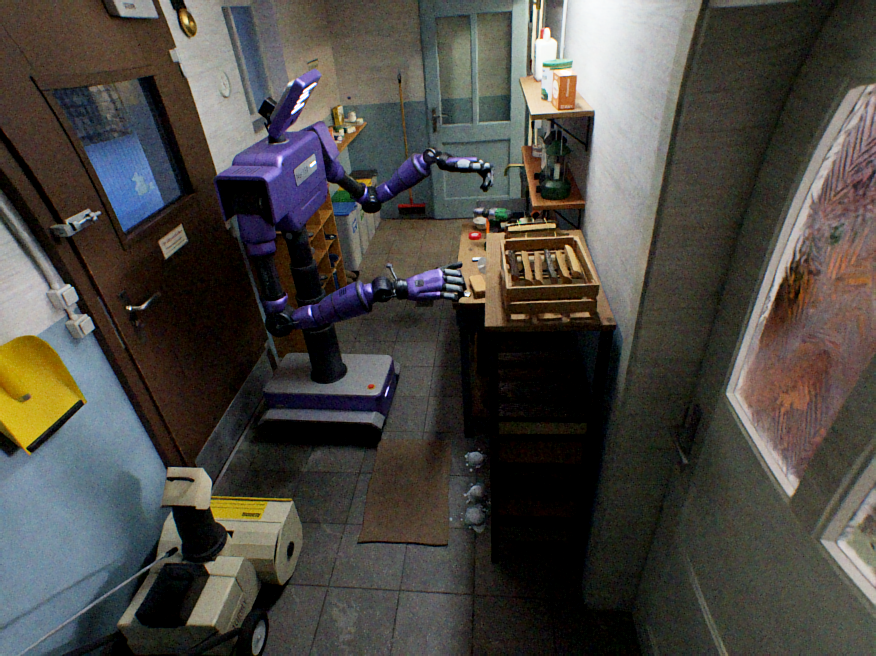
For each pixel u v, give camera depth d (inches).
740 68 35.43
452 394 119.27
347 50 185.90
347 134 181.43
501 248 63.67
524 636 73.61
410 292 82.13
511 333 116.25
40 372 64.45
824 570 32.72
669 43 40.97
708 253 42.95
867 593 30.75
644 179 47.23
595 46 69.27
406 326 146.06
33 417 62.72
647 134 46.25
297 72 153.17
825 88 32.84
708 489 48.76
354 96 194.57
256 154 78.08
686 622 55.07
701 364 49.35
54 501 68.44
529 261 63.52
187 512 70.55
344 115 198.87
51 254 67.00
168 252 87.58
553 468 72.20
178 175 92.66
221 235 104.80
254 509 83.40
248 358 115.89
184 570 73.52
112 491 77.97
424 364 130.02
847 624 31.95
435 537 87.70
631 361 50.91
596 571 70.47
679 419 53.53
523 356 77.44
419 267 177.85
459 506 93.06
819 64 33.69
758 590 40.57
